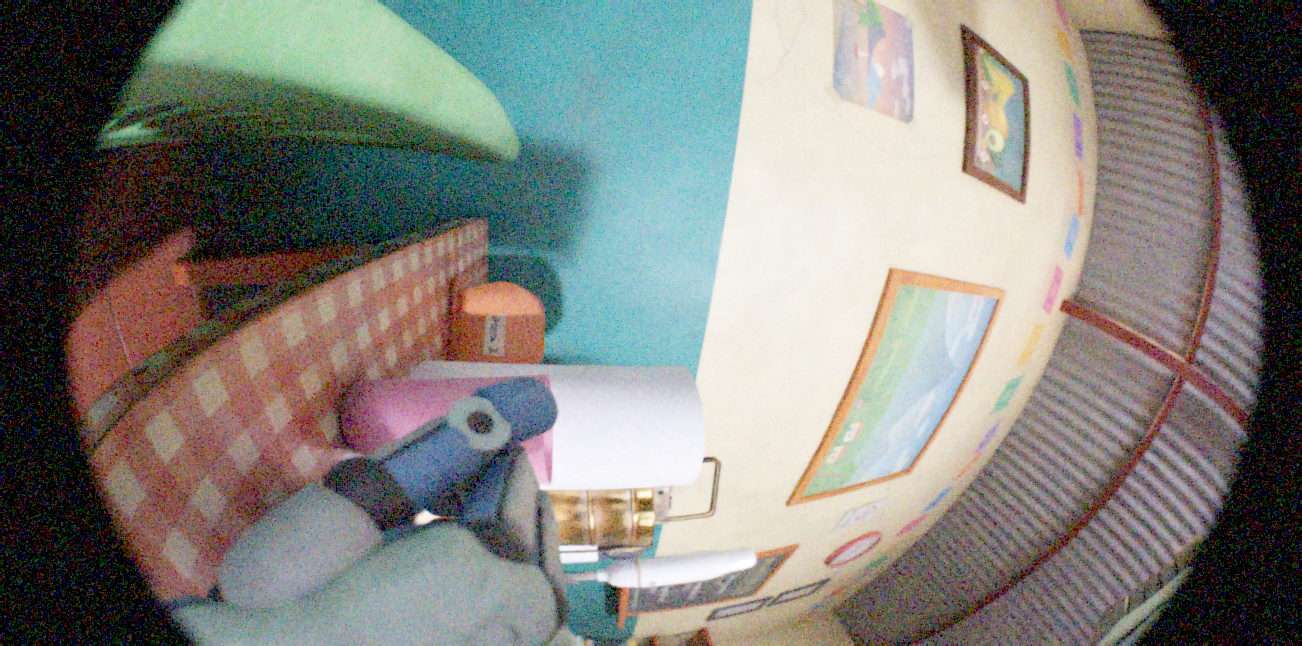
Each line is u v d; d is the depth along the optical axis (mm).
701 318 621
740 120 491
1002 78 499
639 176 503
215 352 60
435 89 86
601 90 436
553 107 434
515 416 73
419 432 57
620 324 596
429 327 289
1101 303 823
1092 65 456
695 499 840
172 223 218
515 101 418
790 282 626
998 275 756
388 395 158
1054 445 990
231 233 349
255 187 338
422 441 55
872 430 871
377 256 197
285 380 102
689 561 491
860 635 1764
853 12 416
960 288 713
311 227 409
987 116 543
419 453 53
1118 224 682
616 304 580
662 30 406
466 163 442
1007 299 811
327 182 389
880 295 682
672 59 431
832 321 682
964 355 846
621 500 326
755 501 902
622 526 319
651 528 323
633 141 479
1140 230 561
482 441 64
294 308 111
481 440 64
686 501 837
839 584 1674
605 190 502
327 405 134
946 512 1539
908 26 434
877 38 445
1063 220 757
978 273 731
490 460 79
